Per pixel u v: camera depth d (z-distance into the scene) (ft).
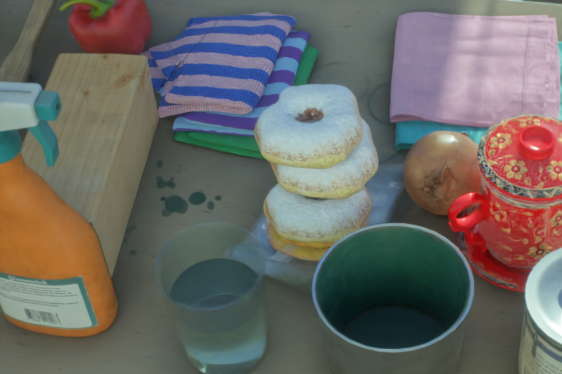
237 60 3.914
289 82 3.869
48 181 3.352
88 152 3.417
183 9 4.265
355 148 3.295
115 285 3.466
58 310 3.240
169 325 3.359
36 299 3.218
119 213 3.511
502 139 3.163
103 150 3.419
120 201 3.512
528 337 2.971
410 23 4.037
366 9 4.193
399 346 3.243
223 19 4.127
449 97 3.792
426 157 3.394
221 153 3.783
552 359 2.905
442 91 3.812
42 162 3.404
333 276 3.130
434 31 4.011
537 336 2.906
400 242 3.150
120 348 3.318
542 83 3.807
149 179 3.732
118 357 3.299
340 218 3.299
